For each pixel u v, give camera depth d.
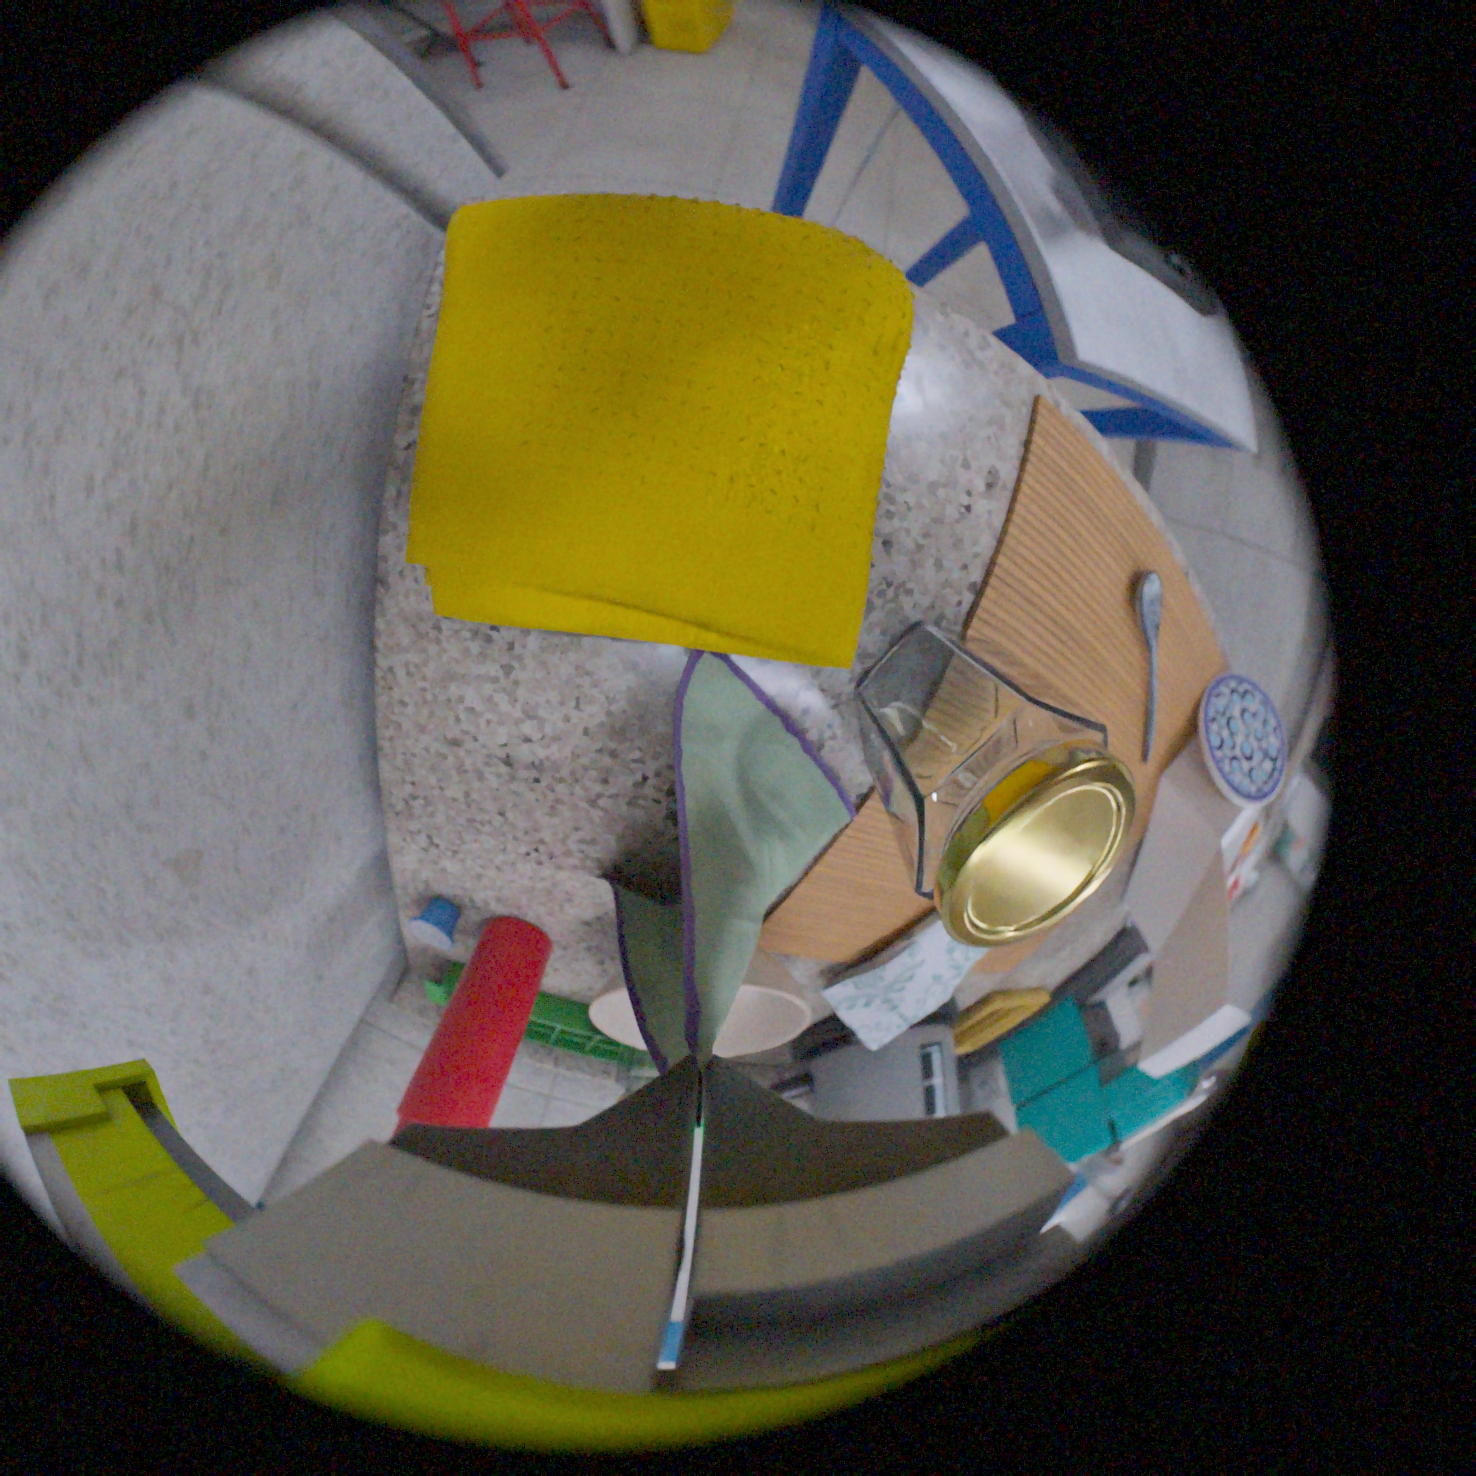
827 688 0.151
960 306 0.441
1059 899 0.057
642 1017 0.106
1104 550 0.080
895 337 0.071
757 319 0.081
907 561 0.121
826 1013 0.270
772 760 0.166
